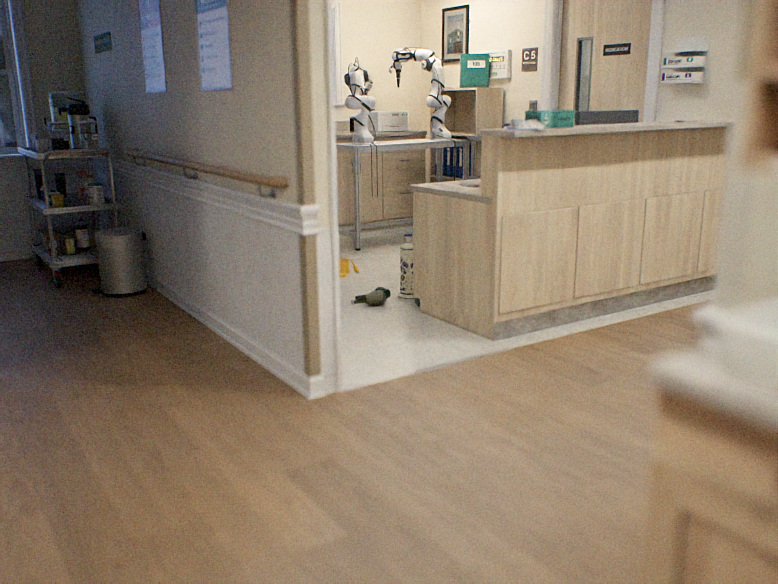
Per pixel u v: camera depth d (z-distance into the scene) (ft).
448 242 13.293
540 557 6.708
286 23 9.323
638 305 14.531
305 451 8.771
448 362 11.628
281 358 10.998
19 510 7.576
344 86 23.712
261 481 8.095
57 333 13.327
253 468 8.382
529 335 12.920
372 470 8.307
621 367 11.354
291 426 9.443
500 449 8.766
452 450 8.754
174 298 15.239
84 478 8.203
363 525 7.241
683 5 16.599
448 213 13.168
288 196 10.015
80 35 19.045
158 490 7.933
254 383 10.883
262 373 11.275
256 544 6.953
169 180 14.245
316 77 9.373
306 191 9.620
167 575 6.514
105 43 16.979
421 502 7.640
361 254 19.736
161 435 9.232
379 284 16.553
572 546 6.866
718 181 15.104
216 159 12.106
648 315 14.005
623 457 8.539
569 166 12.740
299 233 9.795
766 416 3.174
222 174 11.239
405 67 24.779
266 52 9.934
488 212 12.251
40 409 10.051
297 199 9.796
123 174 17.316
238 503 7.660
